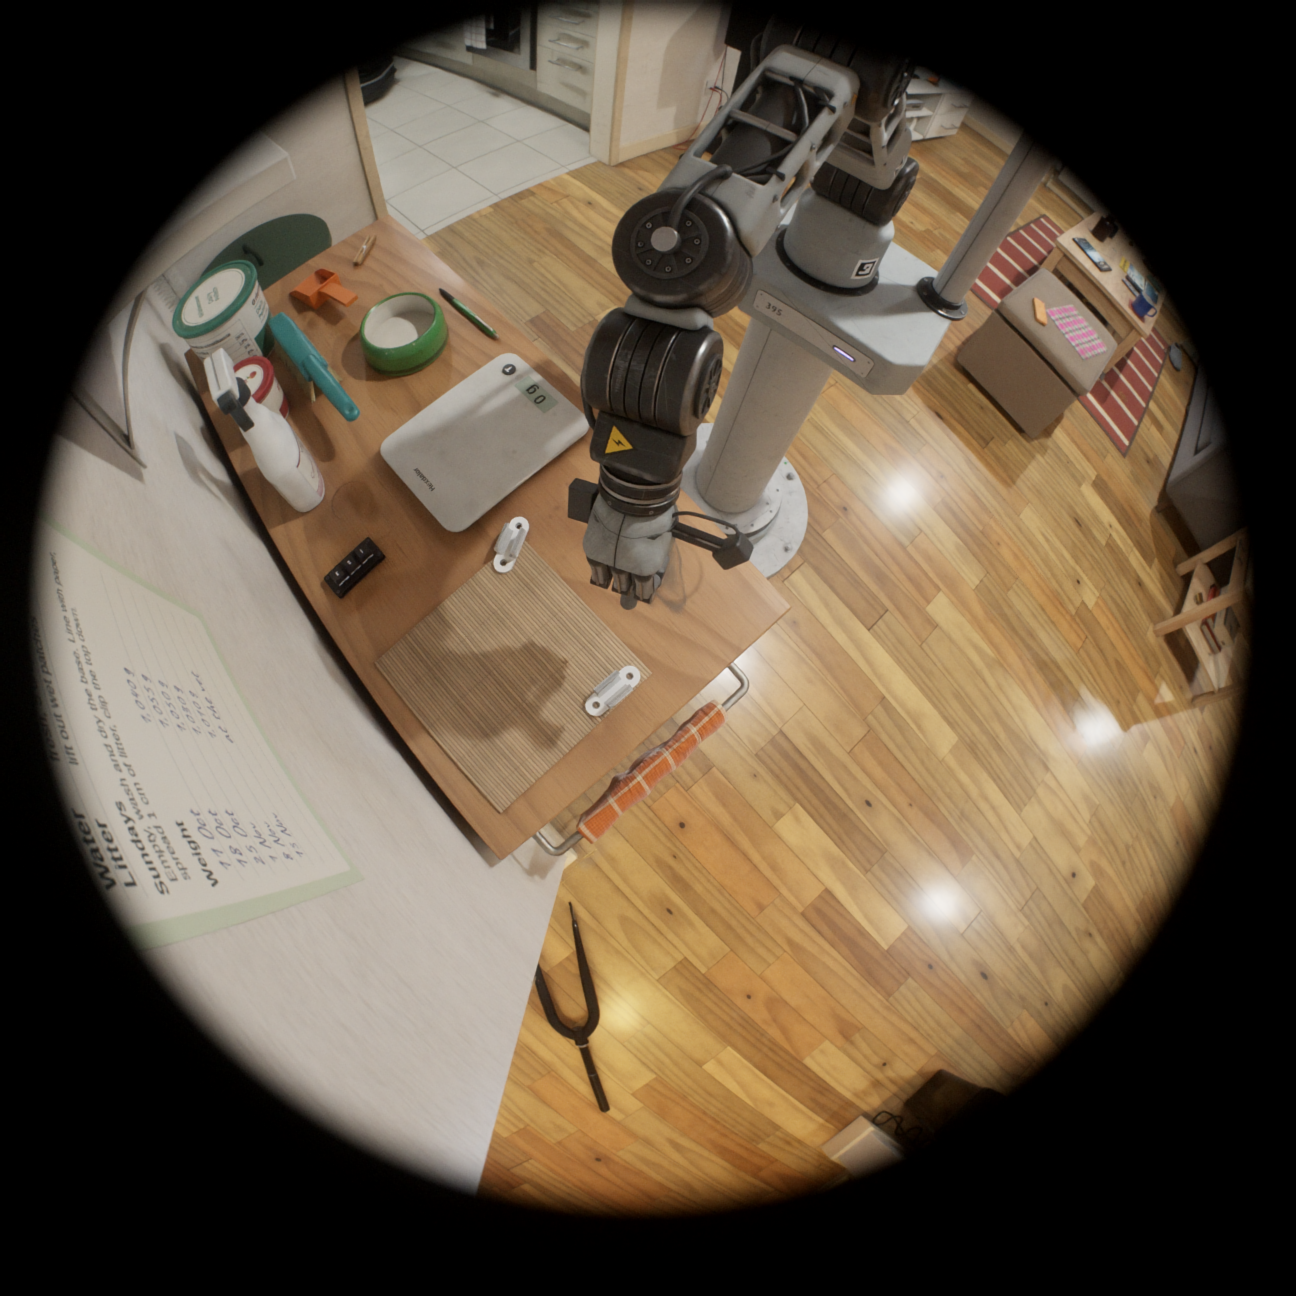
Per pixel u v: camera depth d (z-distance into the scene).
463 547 0.688
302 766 0.350
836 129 0.306
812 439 1.737
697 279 0.312
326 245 1.215
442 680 0.641
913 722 1.520
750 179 0.296
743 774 1.448
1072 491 1.811
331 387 0.654
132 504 0.309
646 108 1.870
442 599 0.669
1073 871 1.425
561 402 0.733
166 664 0.248
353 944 0.237
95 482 0.257
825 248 0.696
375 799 0.443
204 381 0.728
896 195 0.571
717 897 1.357
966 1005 1.294
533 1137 1.114
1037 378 1.616
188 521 0.425
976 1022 1.276
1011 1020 1.276
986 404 1.869
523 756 0.626
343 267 0.805
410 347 0.708
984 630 1.616
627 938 1.312
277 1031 0.136
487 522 0.699
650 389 0.349
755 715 1.492
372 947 0.251
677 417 0.356
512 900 0.578
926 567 1.654
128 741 0.173
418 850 0.444
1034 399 1.682
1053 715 1.562
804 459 1.714
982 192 2.387
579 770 0.630
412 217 1.907
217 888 0.170
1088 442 1.898
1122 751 1.549
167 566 0.325
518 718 0.637
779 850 1.401
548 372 0.766
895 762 1.486
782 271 0.752
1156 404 2.071
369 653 0.644
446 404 0.720
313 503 0.673
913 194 2.249
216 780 0.229
